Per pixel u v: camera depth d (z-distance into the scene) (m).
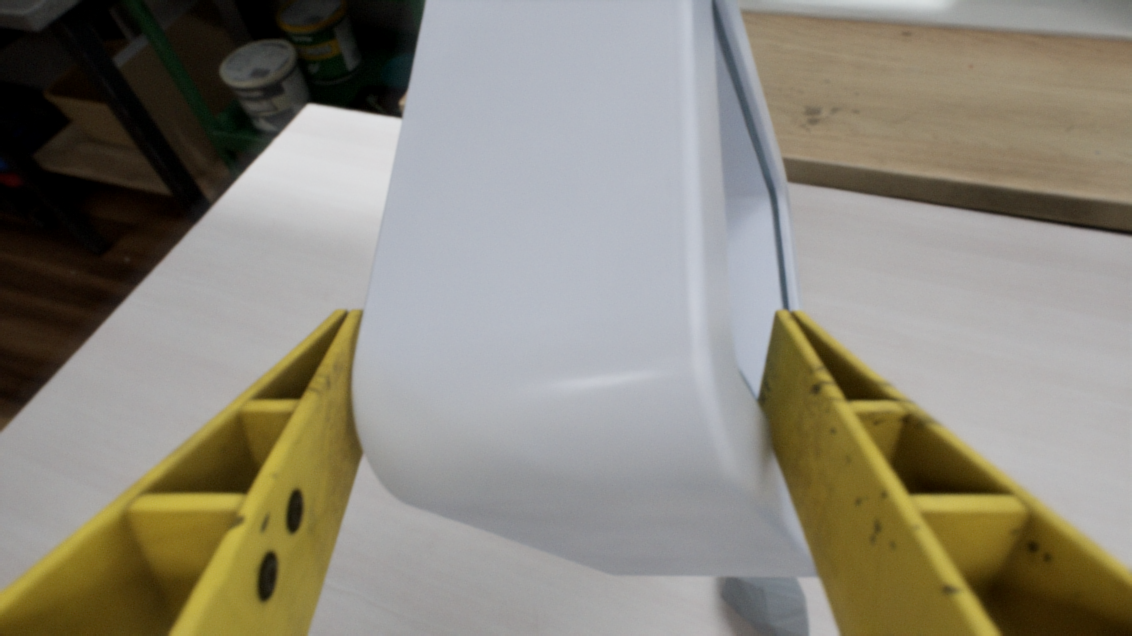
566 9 0.106
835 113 0.630
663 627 0.363
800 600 0.332
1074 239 0.488
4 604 0.056
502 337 0.084
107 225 1.909
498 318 0.086
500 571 0.390
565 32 0.104
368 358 0.093
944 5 0.704
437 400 0.087
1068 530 0.063
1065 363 0.430
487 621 0.374
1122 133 0.574
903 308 0.468
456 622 0.376
